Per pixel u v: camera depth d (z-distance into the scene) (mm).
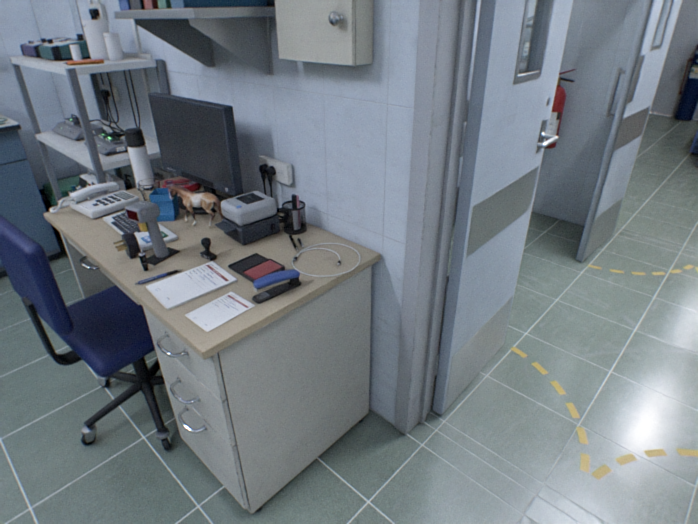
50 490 1517
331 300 1356
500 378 1967
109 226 1641
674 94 6529
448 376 1693
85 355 1440
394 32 1122
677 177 4242
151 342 1505
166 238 1517
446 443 1677
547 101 1551
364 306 1501
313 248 1465
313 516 1439
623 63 2778
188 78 1874
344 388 1584
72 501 1483
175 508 1463
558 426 1736
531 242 3094
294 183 1632
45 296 1219
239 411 1218
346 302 1417
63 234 1632
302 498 1493
